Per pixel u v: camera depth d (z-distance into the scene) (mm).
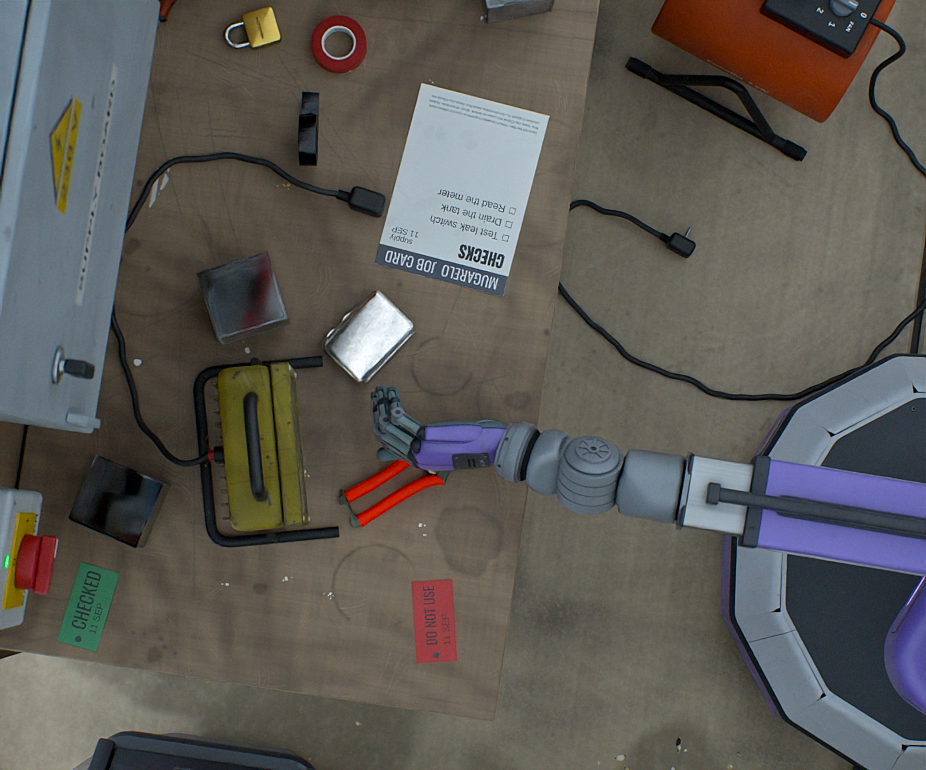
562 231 2619
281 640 2586
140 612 2586
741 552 3284
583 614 3470
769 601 3232
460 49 2630
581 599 3471
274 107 2623
